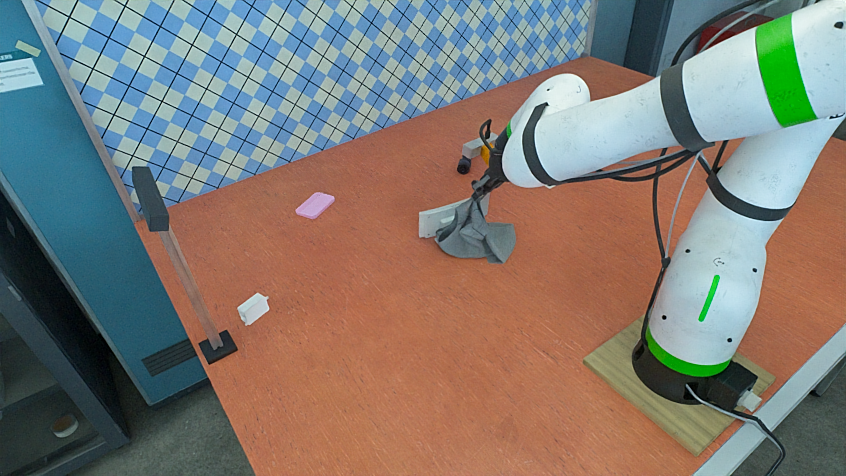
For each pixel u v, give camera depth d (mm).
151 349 1805
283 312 1124
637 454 843
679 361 851
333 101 1598
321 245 1294
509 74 1980
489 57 1879
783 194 815
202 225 1383
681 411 880
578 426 886
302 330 1082
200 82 1344
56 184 1378
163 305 1744
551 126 775
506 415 909
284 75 1466
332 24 1473
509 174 839
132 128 1304
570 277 1164
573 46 2112
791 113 582
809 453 1752
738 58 591
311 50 1475
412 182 1494
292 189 1497
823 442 1779
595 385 947
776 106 581
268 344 1058
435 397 943
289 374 998
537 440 870
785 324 1034
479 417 908
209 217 1410
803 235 1236
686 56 3609
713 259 795
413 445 874
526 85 1975
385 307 1121
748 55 583
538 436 876
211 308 1144
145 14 1200
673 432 853
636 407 905
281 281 1200
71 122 1325
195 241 1332
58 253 1469
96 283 1576
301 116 1560
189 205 1460
